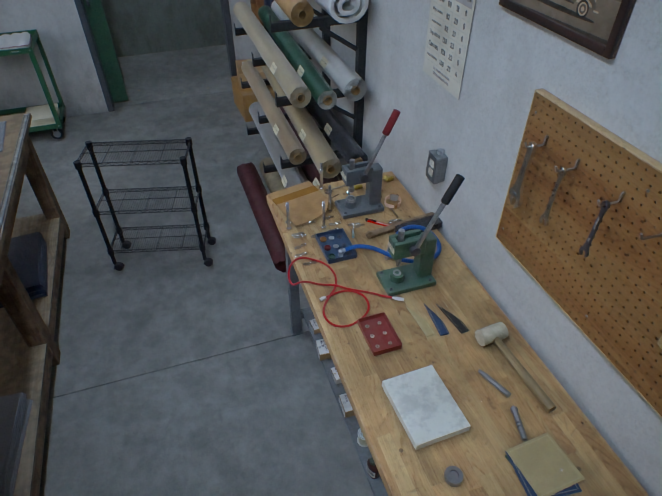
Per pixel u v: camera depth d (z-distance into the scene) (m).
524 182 1.447
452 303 1.815
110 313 3.004
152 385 2.628
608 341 1.326
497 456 1.391
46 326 2.699
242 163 4.243
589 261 1.330
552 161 1.382
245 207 3.779
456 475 1.340
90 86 4.797
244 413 2.500
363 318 1.743
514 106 1.523
